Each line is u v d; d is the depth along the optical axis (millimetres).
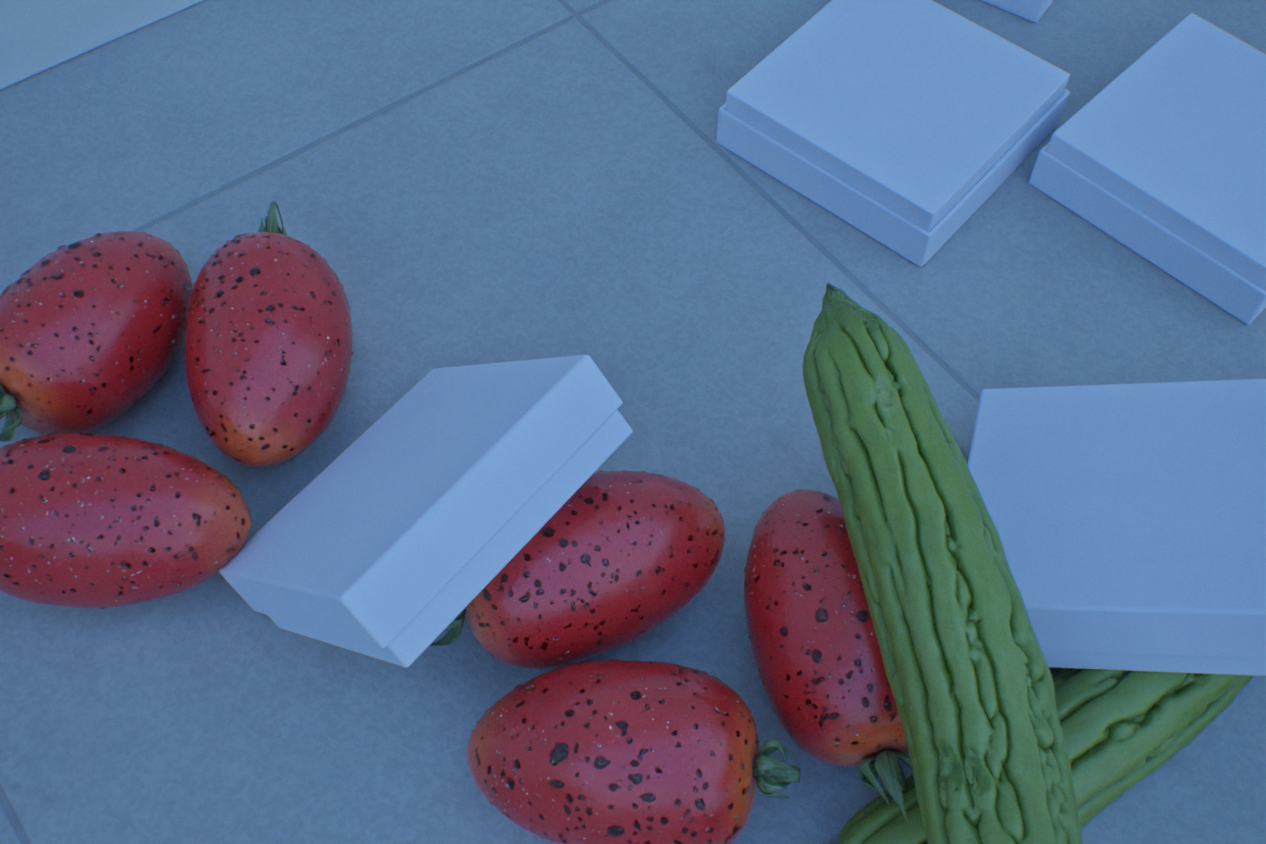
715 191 495
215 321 405
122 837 370
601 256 478
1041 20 544
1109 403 404
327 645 400
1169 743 360
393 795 377
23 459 379
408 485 358
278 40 533
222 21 539
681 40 536
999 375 454
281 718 389
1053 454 394
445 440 369
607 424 365
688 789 333
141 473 378
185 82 521
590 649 375
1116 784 357
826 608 357
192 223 484
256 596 384
